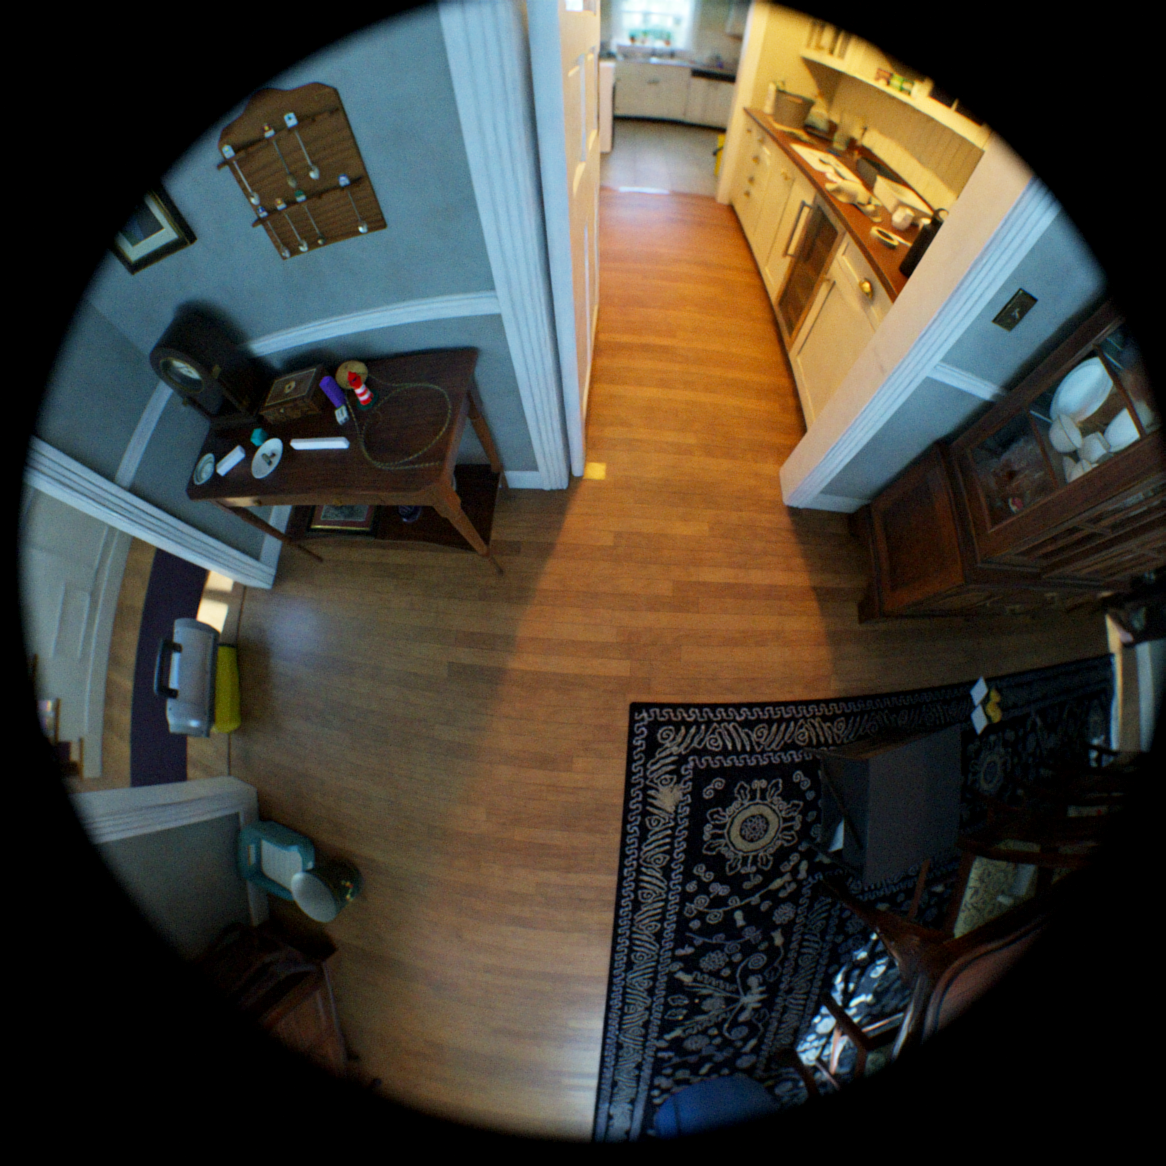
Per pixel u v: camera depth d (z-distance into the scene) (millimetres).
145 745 1201
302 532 1307
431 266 656
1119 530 499
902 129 915
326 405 849
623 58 2491
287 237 492
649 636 1454
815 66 1107
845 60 765
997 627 1432
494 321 825
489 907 1143
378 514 1296
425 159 421
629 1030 938
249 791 1172
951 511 946
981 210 365
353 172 405
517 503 1598
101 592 1323
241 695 1344
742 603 1486
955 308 553
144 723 1239
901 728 1180
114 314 473
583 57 428
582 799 1287
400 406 837
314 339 792
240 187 349
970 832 1133
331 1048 673
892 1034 579
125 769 1140
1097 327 351
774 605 1483
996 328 557
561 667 1423
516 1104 749
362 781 1276
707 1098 694
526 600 1490
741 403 1747
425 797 1272
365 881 1141
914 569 1152
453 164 440
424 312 769
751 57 1166
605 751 1338
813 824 1226
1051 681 1320
